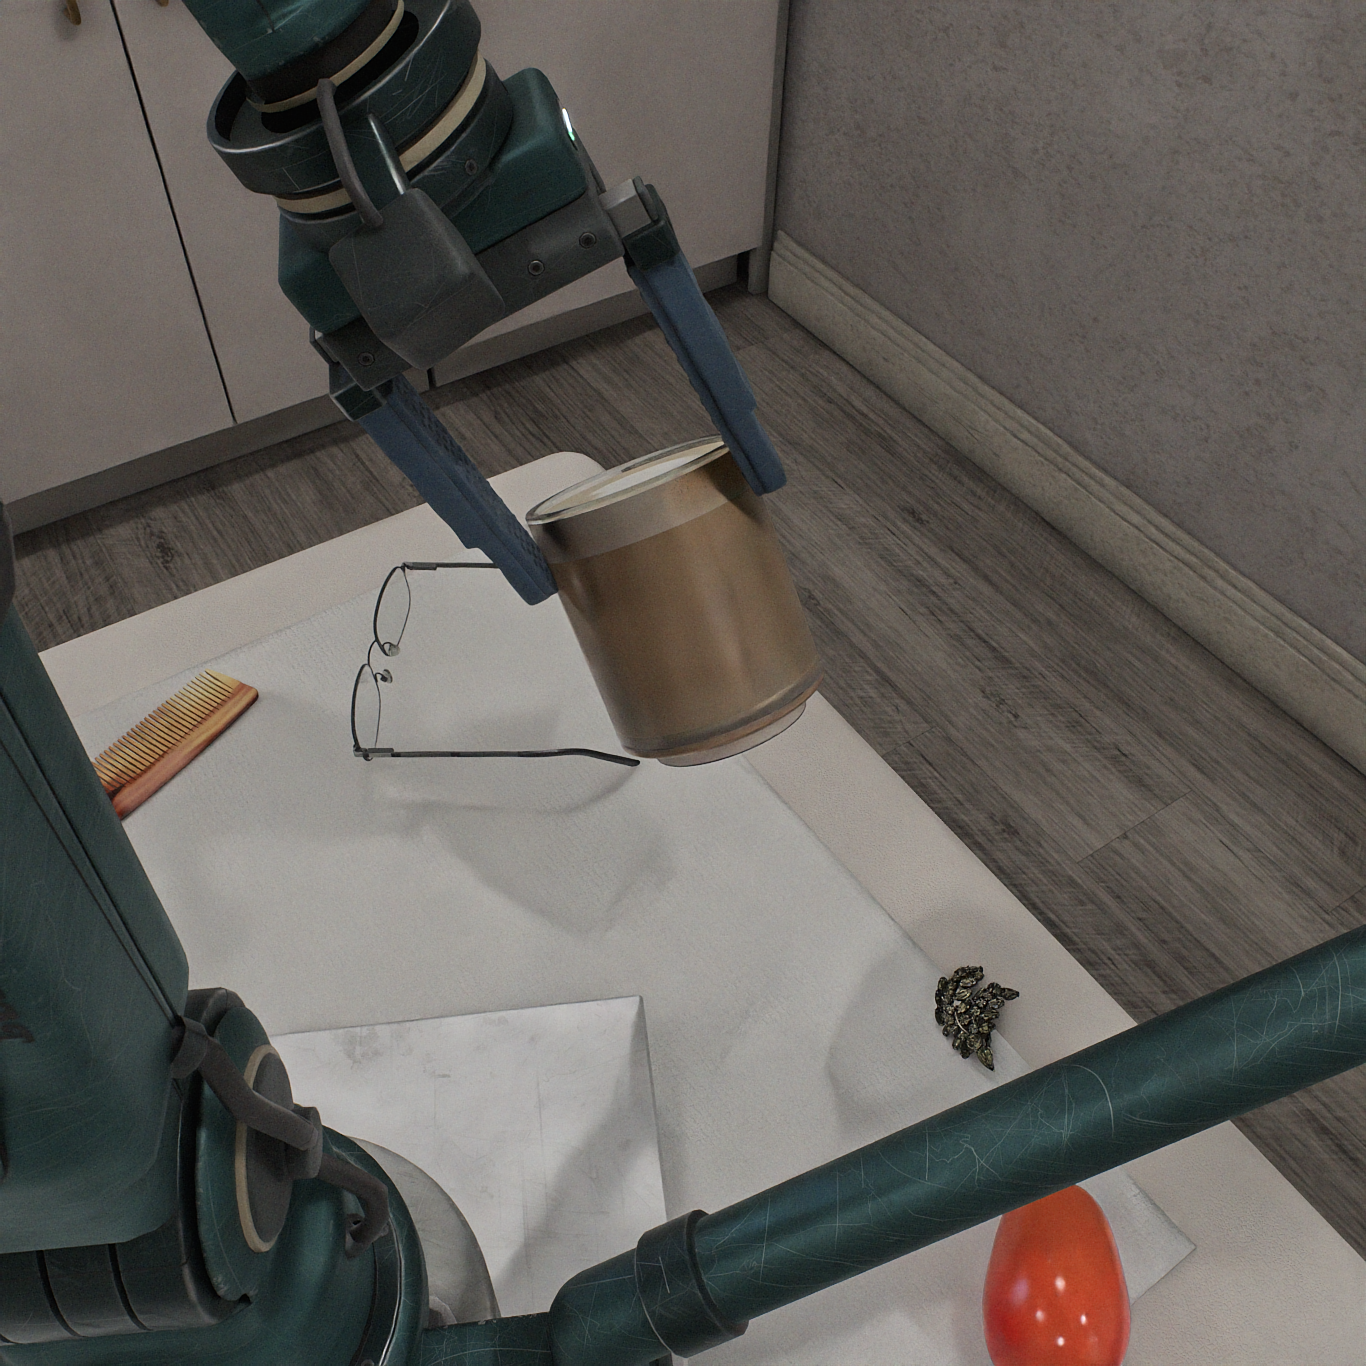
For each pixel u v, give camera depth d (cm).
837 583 177.5
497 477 80.1
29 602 172.2
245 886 59.9
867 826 62.9
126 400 169.7
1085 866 147.8
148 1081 22.9
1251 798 154.6
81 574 175.8
